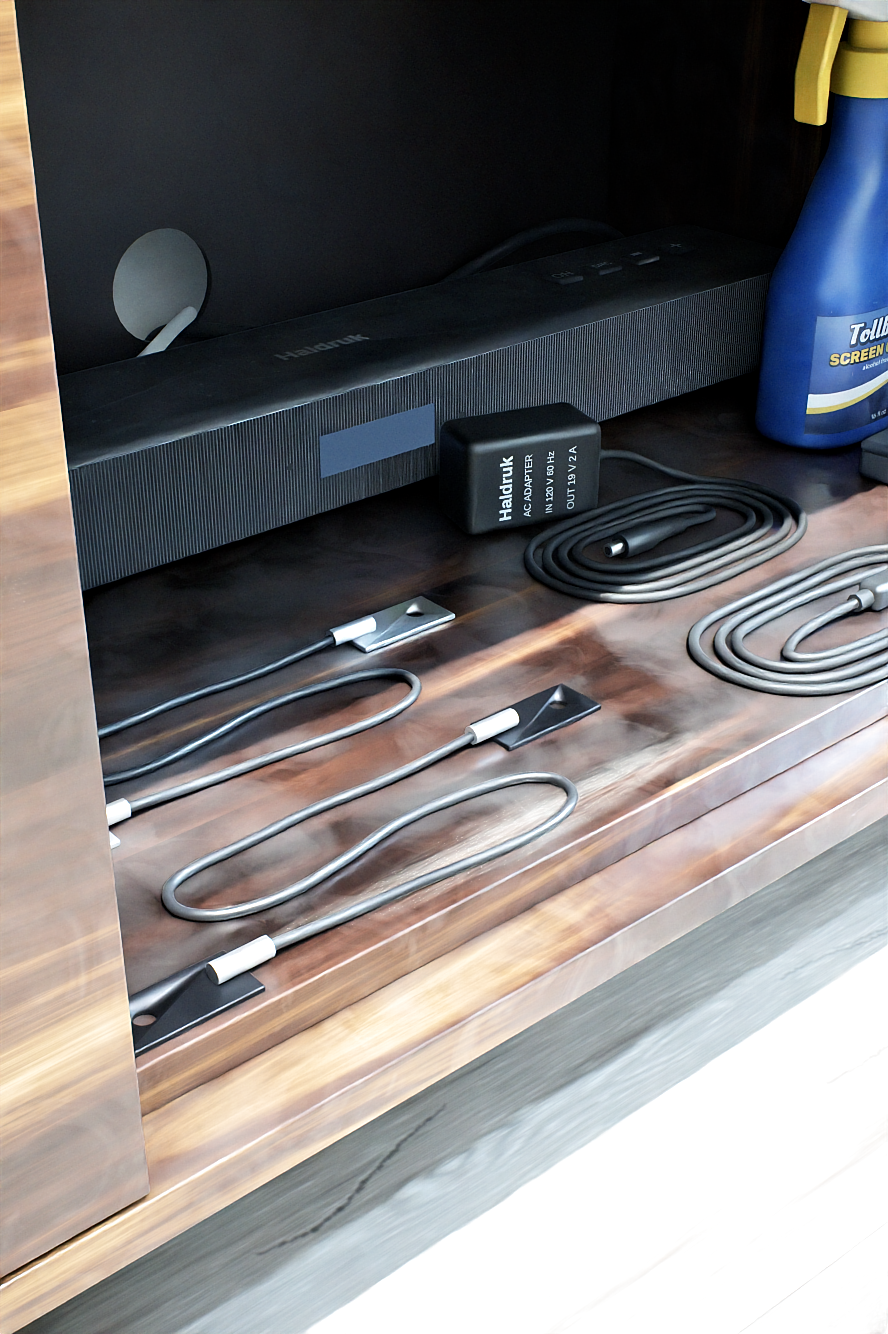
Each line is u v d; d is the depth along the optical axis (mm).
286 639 616
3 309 293
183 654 606
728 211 897
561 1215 629
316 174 827
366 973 465
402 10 824
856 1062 701
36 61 712
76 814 345
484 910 489
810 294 739
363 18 811
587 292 779
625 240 856
